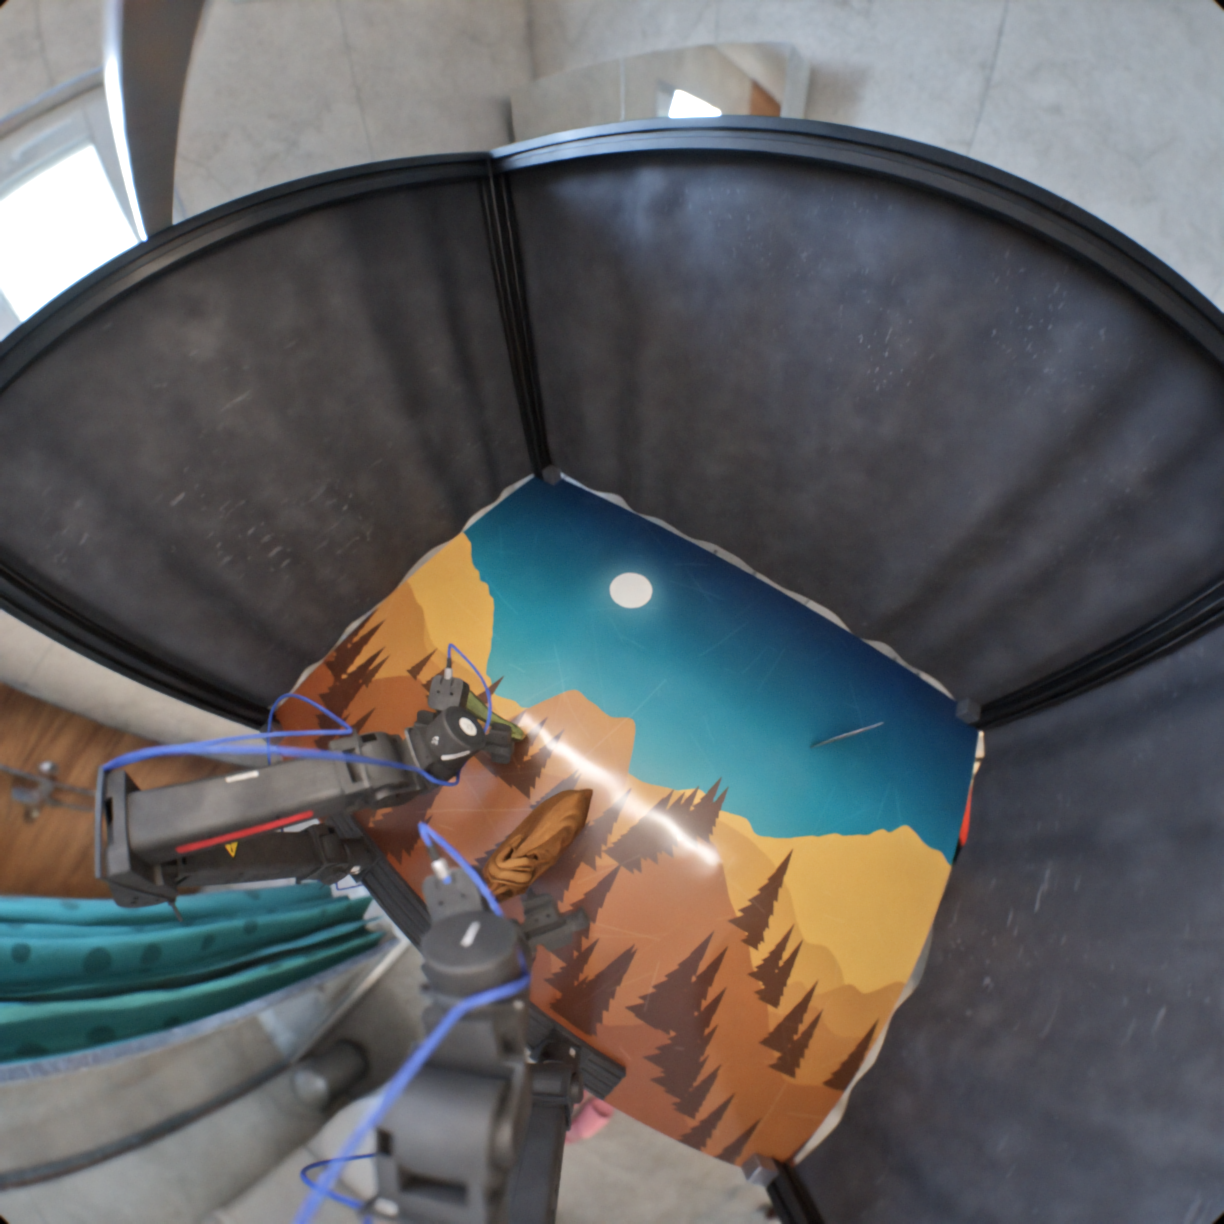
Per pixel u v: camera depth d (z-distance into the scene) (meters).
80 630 0.217
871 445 0.430
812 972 0.376
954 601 0.497
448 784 0.342
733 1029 0.340
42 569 0.171
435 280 0.457
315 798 0.239
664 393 0.595
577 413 0.753
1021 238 0.145
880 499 0.484
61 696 0.362
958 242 0.190
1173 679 0.186
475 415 0.713
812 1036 0.317
